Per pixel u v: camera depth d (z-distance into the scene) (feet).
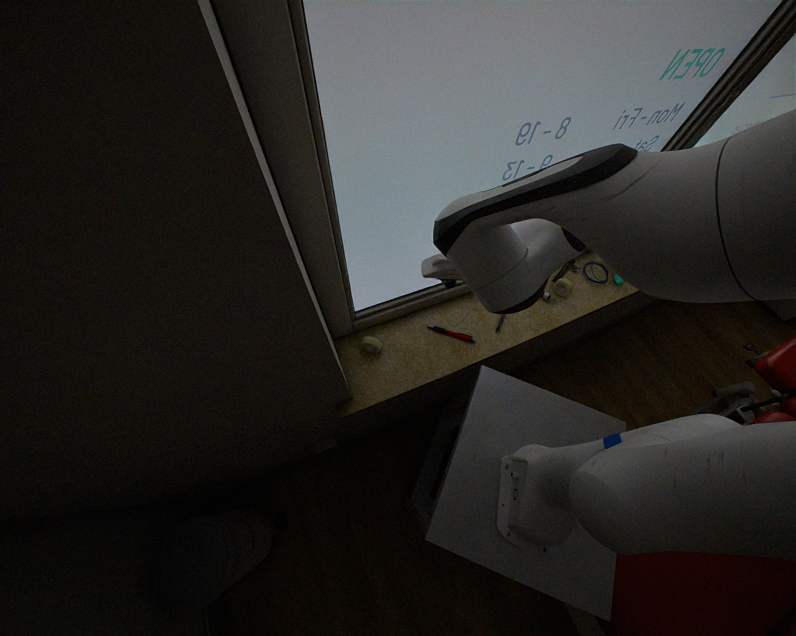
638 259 0.617
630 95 1.522
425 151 1.373
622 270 0.677
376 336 2.541
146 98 0.389
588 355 5.116
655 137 1.948
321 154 1.138
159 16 0.327
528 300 1.216
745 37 1.441
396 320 2.624
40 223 0.458
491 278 1.193
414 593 3.414
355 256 1.838
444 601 3.376
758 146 0.415
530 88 1.274
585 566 1.723
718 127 2.146
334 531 3.735
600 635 2.355
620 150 0.625
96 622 1.953
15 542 1.683
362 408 2.236
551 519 1.604
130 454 1.500
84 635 1.842
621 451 1.001
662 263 0.574
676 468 0.807
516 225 1.351
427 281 2.464
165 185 0.502
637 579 1.902
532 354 4.262
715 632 1.734
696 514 0.735
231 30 0.702
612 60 1.289
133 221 0.529
